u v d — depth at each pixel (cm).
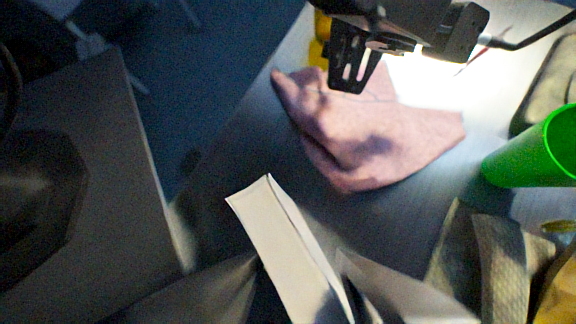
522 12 36.1
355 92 25.2
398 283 8.0
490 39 21.0
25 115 32.7
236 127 34.6
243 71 143.3
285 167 32.2
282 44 38.2
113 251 26.2
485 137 31.1
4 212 23.7
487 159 28.7
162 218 26.8
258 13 155.6
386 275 8.8
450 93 33.3
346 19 12.6
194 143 132.0
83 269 25.9
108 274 25.5
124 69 33.8
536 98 29.2
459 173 30.0
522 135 23.6
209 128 133.9
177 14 161.4
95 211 27.7
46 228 26.7
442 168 30.4
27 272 25.8
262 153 33.1
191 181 32.7
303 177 31.6
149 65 150.7
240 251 29.5
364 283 8.9
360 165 27.6
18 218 24.9
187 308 6.3
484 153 30.5
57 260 26.4
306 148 31.6
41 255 25.9
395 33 12.5
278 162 32.5
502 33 34.4
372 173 27.2
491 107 32.2
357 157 27.4
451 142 29.9
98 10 145.1
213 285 7.8
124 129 30.7
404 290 7.5
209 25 156.2
